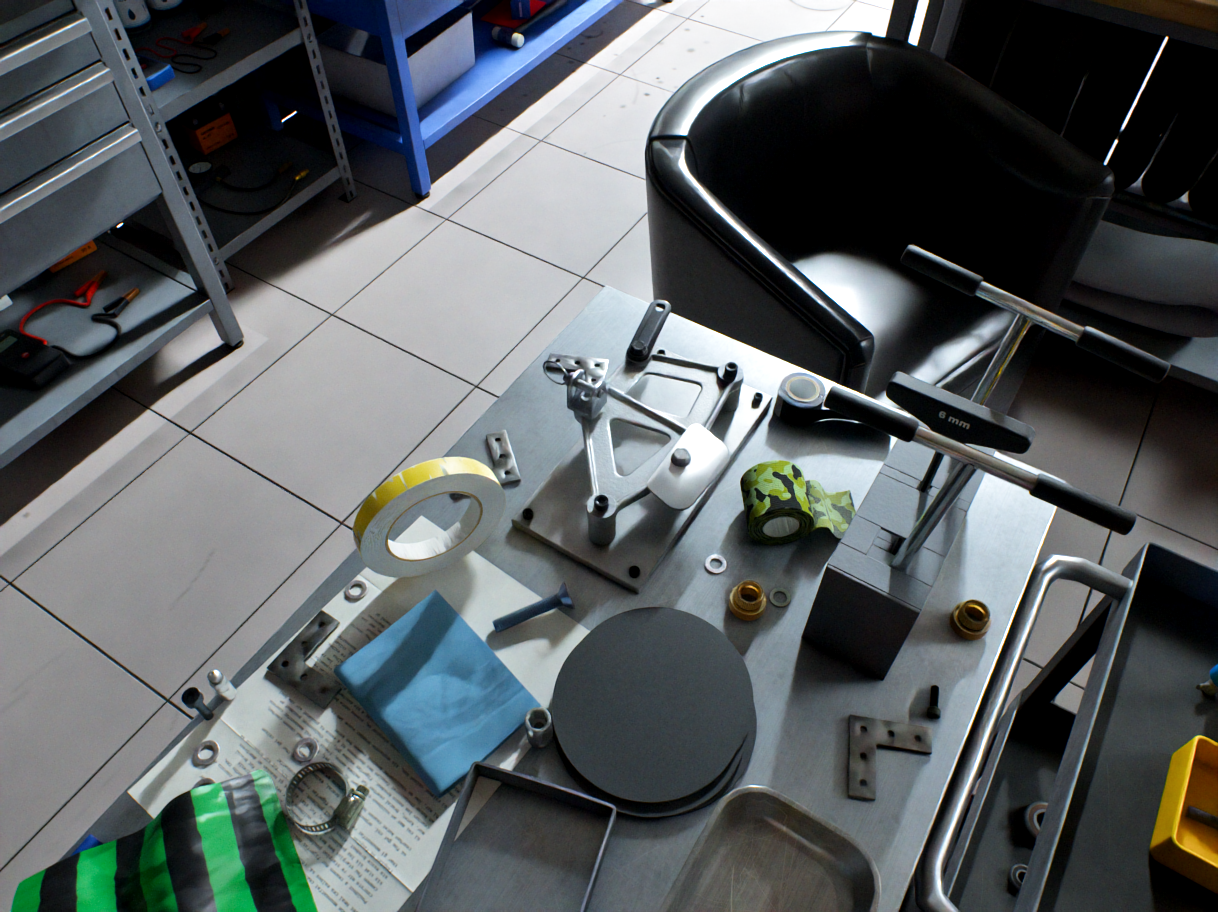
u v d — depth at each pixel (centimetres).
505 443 84.6
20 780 153.8
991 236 166.7
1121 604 81.2
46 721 160.2
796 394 88.4
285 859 61.8
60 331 197.1
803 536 77.5
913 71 164.7
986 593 75.5
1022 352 171.9
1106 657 77.5
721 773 65.2
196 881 58.6
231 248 225.5
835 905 59.4
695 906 59.3
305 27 216.1
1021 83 225.9
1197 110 209.9
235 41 210.5
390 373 213.3
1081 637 92.7
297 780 64.8
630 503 75.7
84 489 191.7
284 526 186.3
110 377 190.1
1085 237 157.5
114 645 169.5
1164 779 74.5
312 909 60.0
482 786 65.3
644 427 80.6
